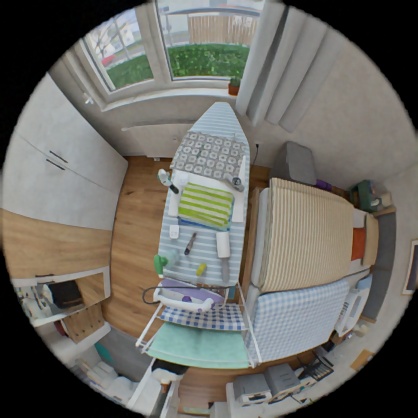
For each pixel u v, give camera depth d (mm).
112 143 1311
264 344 654
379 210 924
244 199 615
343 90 318
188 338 495
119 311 1225
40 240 348
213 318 644
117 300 1261
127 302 1266
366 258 797
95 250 1060
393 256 467
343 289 697
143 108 836
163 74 590
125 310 1238
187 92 713
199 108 870
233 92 674
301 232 844
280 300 745
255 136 1113
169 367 550
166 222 594
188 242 579
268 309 720
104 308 1210
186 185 608
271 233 849
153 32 203
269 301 751
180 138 1104
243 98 645
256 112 674
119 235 1432
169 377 436
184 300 466
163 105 830
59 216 584
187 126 941
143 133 1022
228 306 812
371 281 708
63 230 629
